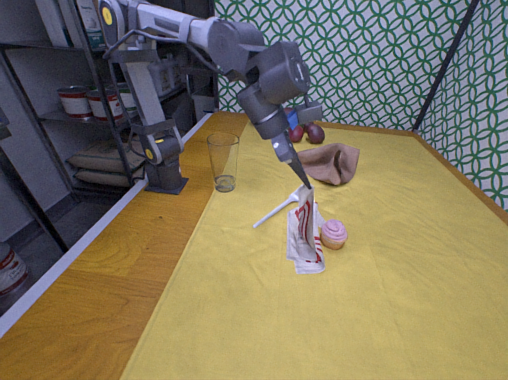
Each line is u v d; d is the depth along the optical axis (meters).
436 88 1.067
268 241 0.524
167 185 0.632
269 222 0.575
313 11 0.968
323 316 0.396
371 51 1.028
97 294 0.400
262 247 0.509
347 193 0.702
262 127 0.373
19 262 0.908
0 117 1.098
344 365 0.341
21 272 0.910
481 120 0.809
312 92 1.152
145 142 0.555
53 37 1.105
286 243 0.523
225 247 0.501
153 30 0.405
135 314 0.378
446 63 1.008
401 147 1.021
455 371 0.345
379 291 0.443
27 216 1.383
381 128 1.209
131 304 0.390
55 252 1.251
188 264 0.460
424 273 0.484
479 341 0.382
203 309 0.391
